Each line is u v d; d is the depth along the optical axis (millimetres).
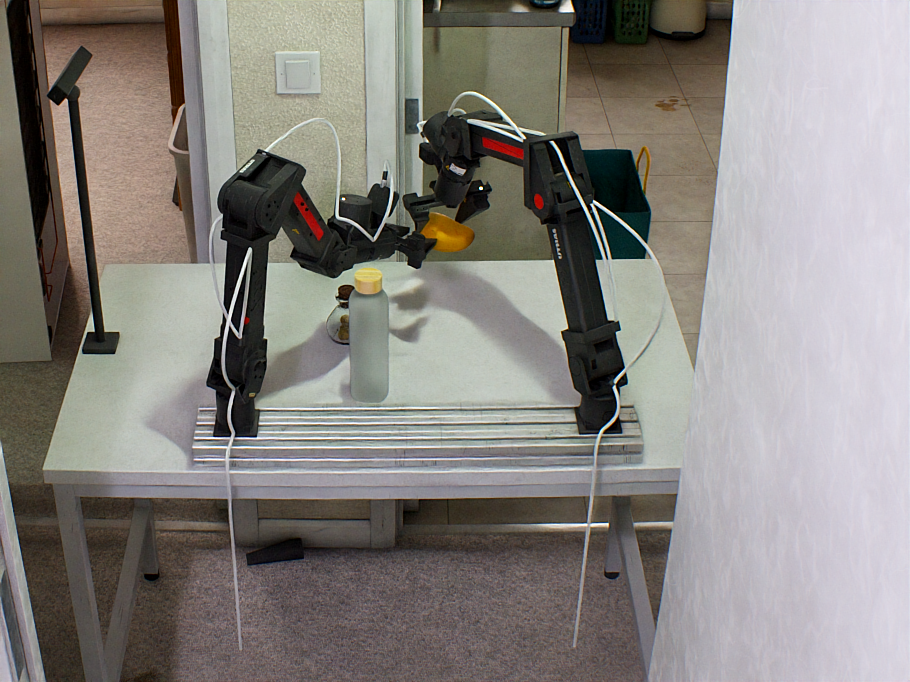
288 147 2852
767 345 1176
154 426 2409
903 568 818
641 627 2707
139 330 2674
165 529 3385
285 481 2293
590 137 5139
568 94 5480
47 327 4001
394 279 2789
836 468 969
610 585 3124
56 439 2388
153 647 3041
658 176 4847
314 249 2342
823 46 1006
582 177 2235
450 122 2428
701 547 1419
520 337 2587
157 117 5473
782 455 1118
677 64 5698
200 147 2989
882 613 852
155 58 6000
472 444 2255
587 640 2979
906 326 831
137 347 2624
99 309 2591
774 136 1154
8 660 1773
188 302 2753
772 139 1160
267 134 2843
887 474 858
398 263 2842
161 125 5407
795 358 1087
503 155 2308
